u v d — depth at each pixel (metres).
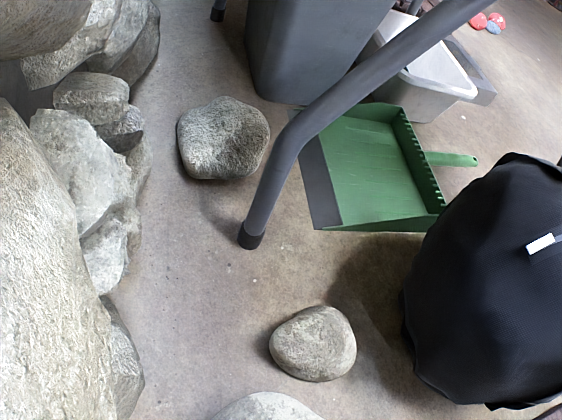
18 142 0.144
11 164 0.132
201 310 0.426
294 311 0.458
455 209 0.359
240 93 0.645
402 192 0.621
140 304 0.408
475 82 0.859
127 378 0.244
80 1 0.136
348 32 0.535
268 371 0.410
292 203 0.546
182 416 0.358
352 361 0.408
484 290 0.296
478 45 1.191
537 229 0.281
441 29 0.252
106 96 0.297
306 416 0.322
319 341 0.385
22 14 0.094
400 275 0.532
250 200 0.528
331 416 0.400
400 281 0.527
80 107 0.289
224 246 0.478
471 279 0.307
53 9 0.115
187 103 0.596
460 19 0.244
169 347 0.393
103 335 0.163
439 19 0.248
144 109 0.564
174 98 0.595
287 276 0.481
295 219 0.532
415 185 0.641
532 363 0.277
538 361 0.271
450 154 0.634
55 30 0.139
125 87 0.326
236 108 0.497
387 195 0.606
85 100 0.287
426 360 0.359
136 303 0.407
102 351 0.158
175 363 0.386
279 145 0.345
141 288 0.418
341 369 0.403
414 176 0.649
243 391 0.390
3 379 0.076
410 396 0.437
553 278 0.258
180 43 0.682
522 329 0.268
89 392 0.125
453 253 0.333
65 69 0.232
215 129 0.491
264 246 0.495
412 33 0.261
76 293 0.132
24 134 0.152
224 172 0.493
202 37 0.711
